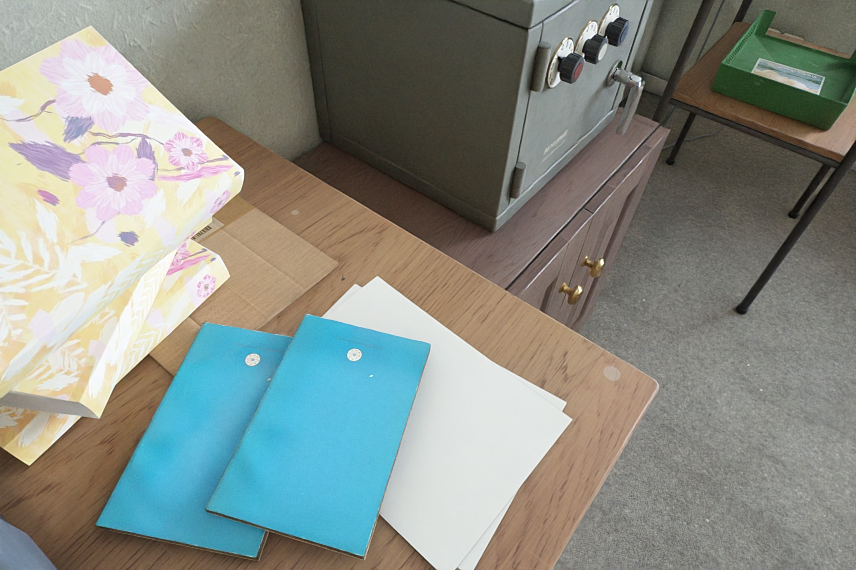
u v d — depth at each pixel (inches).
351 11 25.79
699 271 60.00
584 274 38.95
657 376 51.26
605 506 43.43
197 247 18.59
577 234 29.62
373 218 21.98
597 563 40.74
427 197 30.62
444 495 14.99
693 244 62.66
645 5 29.90
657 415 48.68
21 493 14.71
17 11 18.75
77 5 20.06
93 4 20.45
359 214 22.10
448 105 25.46
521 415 16.59
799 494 44.60
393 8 24.10
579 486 15.34
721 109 46.52
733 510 43.59
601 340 53.66
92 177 13.24
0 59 19.05
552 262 28.31
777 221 65.66
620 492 44.18
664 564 40.86
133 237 13.35
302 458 14.80
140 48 22.61
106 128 13.76
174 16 23.06
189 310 18.14
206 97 26.20
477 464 15.57
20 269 11.87
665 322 55.35
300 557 13.93
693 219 65.37
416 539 14.24
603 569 40.49
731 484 44.93
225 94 26.95
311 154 32.73
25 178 12.46
